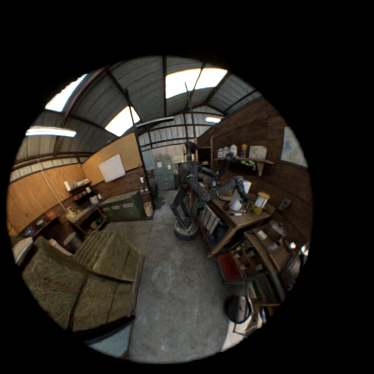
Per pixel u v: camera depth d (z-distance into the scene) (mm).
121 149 1302
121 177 1761
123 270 577
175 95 824
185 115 1769
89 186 1877
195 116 1721
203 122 1844
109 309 239
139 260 946
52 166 606
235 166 630
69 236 998
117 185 1944
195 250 1022
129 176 1744
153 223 1812
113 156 1394
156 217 2003
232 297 280
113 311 242
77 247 1050
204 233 1054
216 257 815
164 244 1253
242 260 365
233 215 438
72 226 1197
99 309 167
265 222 329
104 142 1760
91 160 1385
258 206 309
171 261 963
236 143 463
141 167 1591
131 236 1551
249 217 362
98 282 282
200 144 1306
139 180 1808
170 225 1643
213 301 372
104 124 1047
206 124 1843
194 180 492
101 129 1143
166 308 434
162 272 841
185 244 1163
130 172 1676
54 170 672
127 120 1384
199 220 1327
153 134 2495
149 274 836
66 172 1015
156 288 660
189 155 583
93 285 240
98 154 1311
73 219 1060
